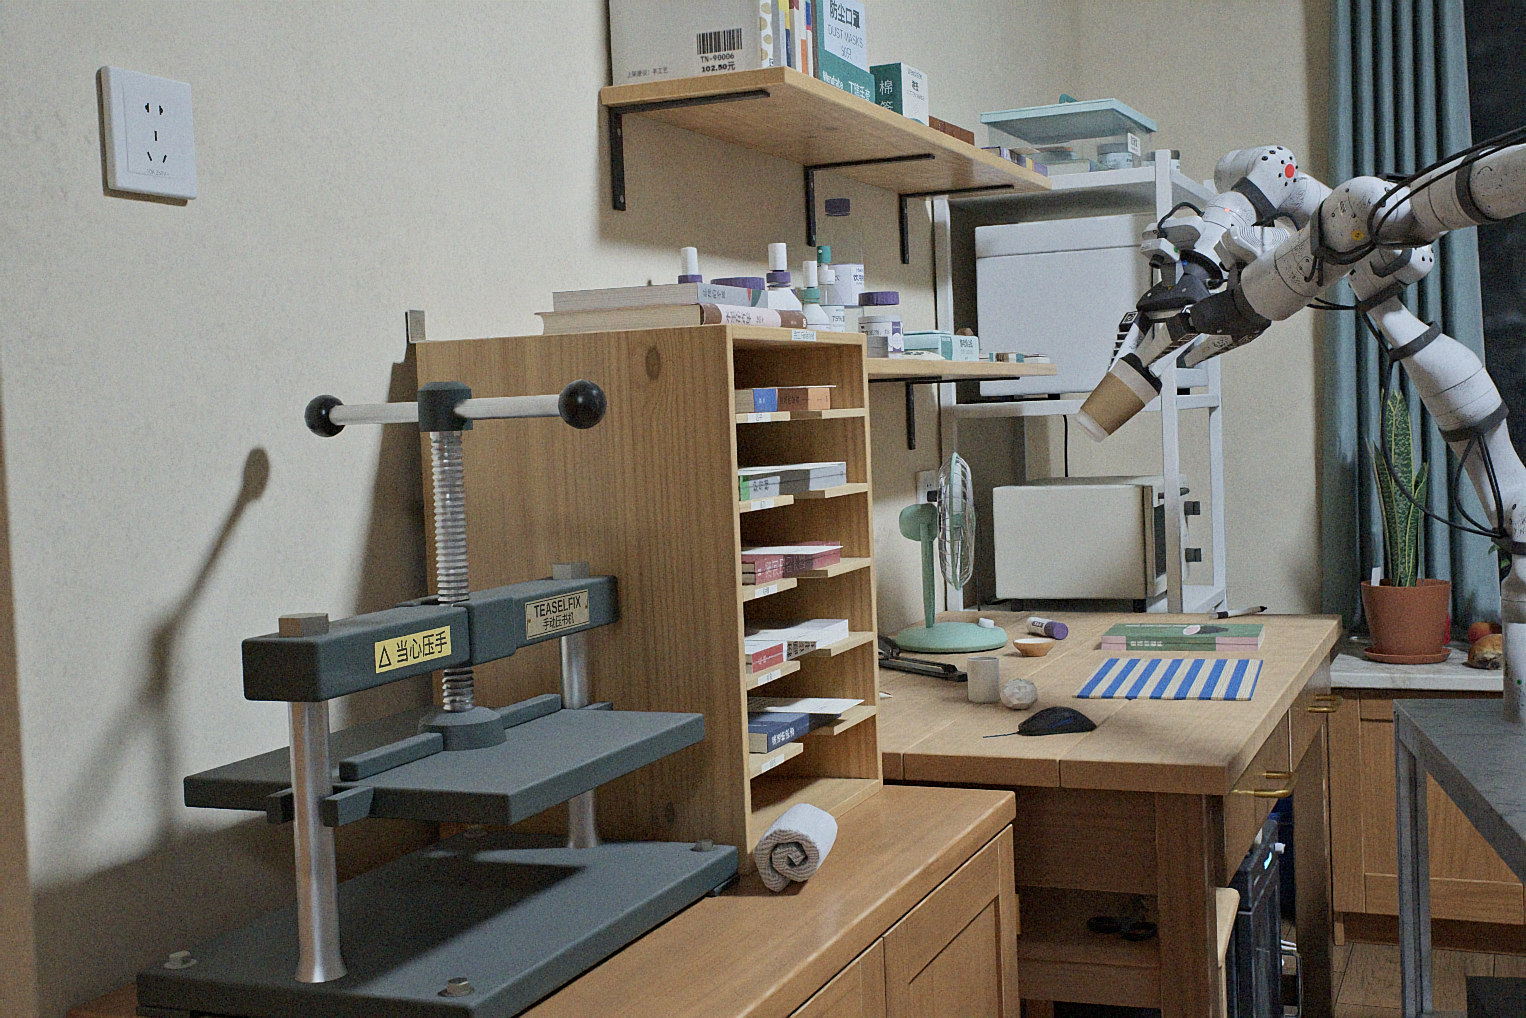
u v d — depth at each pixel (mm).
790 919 1363
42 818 1212
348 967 1189
